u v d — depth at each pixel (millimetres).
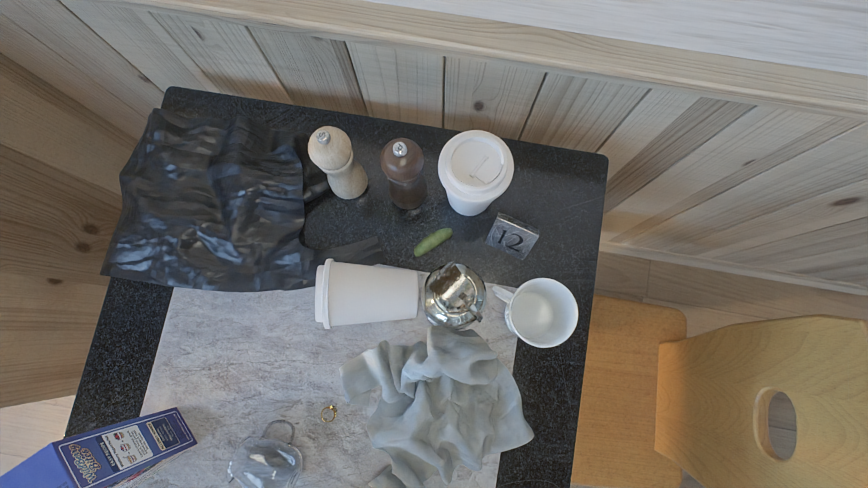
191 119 676
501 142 539
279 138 656
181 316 627
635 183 855
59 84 873
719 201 867
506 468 593
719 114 586
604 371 898
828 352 577
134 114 961
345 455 595
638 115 623
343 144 521
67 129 960
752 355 686
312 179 645
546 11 484
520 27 509
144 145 663
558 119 673
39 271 952
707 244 1153
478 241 643
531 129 719
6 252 875
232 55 654
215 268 633
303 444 598
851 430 539
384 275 568
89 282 1089
